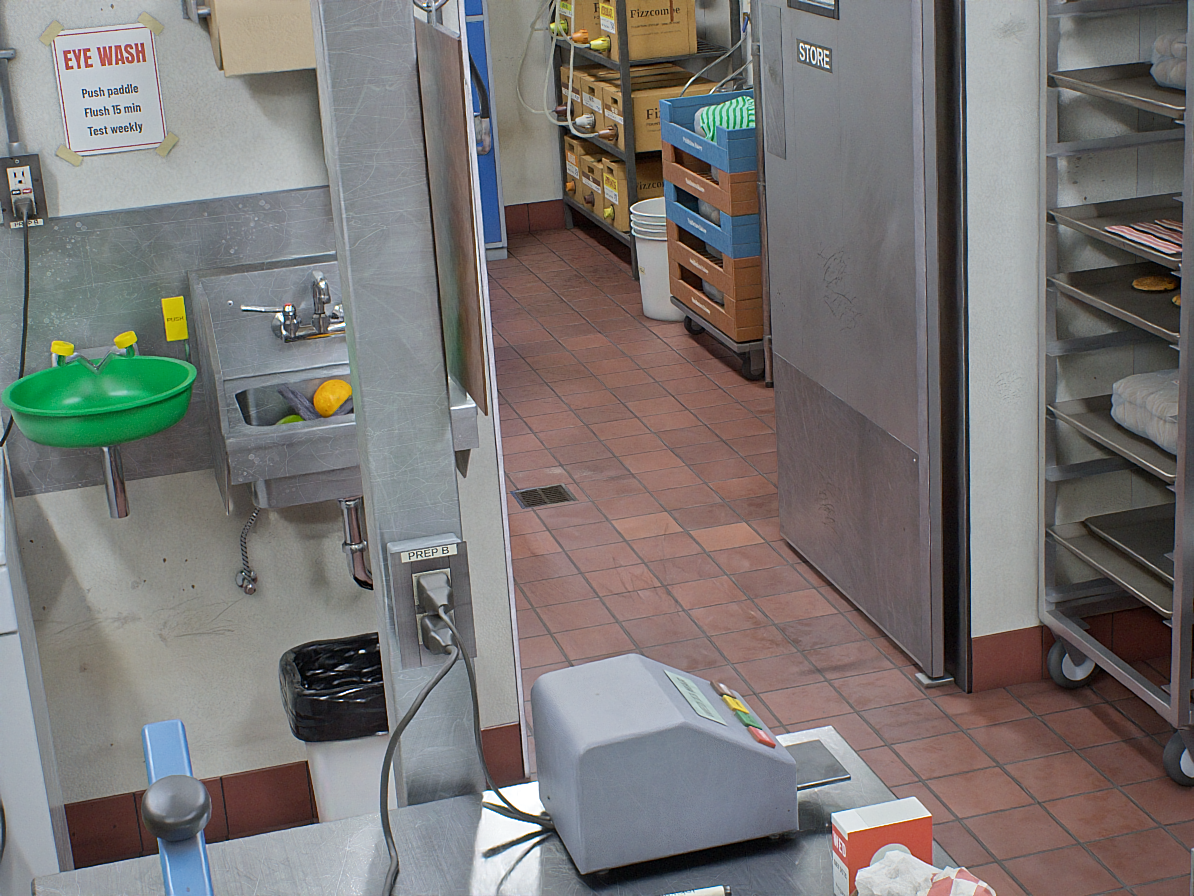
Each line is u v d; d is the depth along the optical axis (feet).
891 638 14.117
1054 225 12.395
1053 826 11.690
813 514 15.281
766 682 13.742
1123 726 12.796
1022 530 13.128
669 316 22.603
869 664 13.902
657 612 14.984
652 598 15.239
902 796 12.139
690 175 20.650
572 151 26.765
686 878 5.751
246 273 11.201
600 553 16.170
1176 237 11.672
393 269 5.851
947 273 12.679
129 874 5.976
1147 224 12.031
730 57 24.243
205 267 11.211
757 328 20.015
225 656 11.909
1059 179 12.468
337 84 5.654
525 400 20.182
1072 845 11.478
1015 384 12.802
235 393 11.089
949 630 13.484
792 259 14.915
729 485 17.464
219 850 6.076
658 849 5.795
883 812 5.530
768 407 19.450
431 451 6.043
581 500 17.355
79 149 10.842
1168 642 13.687
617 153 24.402
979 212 12.388
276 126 11.097
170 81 10.877
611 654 14.337
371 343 5.897
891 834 5.483
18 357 11.079
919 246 12.633
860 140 13.333
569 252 26.117
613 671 6.045
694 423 19.137
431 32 5.764
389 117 5.720
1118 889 11.013
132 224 11.037
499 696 12.464
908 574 13.629
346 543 11.154
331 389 11.101
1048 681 13.470
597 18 25.628
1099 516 13.044
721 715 5.931
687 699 5.910
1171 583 12.105
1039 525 13.067
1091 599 13.308
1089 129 12.425
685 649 14.334
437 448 6.045
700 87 24.290
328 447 10.478
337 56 5.632
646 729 5.682
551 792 6.005
